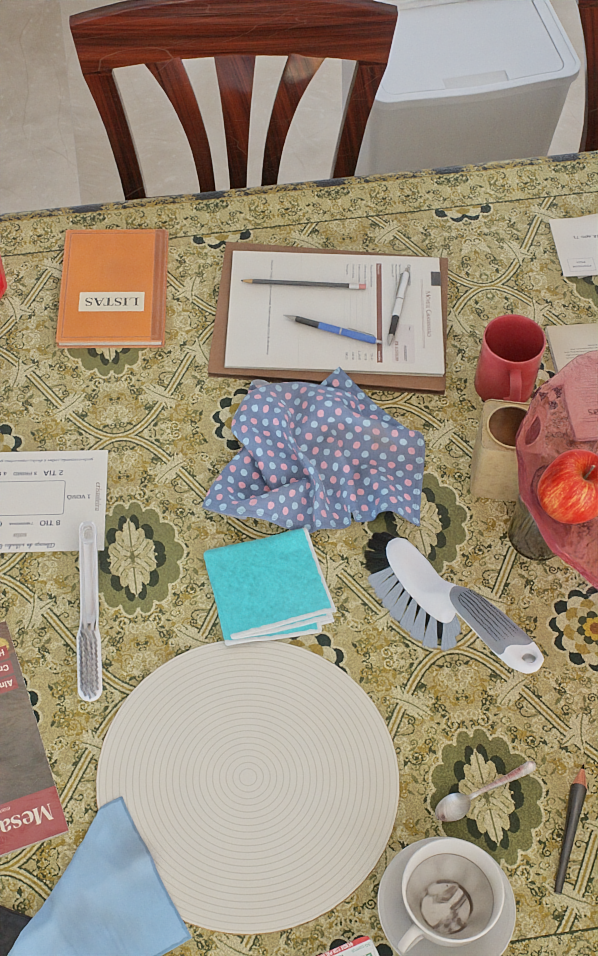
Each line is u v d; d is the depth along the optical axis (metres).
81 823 1.495
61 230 1.982
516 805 1.512
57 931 1.404
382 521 1.715
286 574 1.661
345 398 1.787
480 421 1.709
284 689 1.582
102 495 1.731
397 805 1.506
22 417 1.799
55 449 1.771
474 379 1.830
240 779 1.521
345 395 1.794
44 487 1.737
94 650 1.586
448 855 1.434
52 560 1.679
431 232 1.991
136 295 1.899
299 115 3.233
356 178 2.045
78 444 1.776
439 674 1.599
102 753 1.536
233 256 1.938
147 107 3.243
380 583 1.666
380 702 1.579
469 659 1.610
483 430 1.669
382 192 2.030
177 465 1.759
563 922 1.441
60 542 1.691
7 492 1.732
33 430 1.788
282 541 1.684
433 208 2.018
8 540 1.692
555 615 1.643
